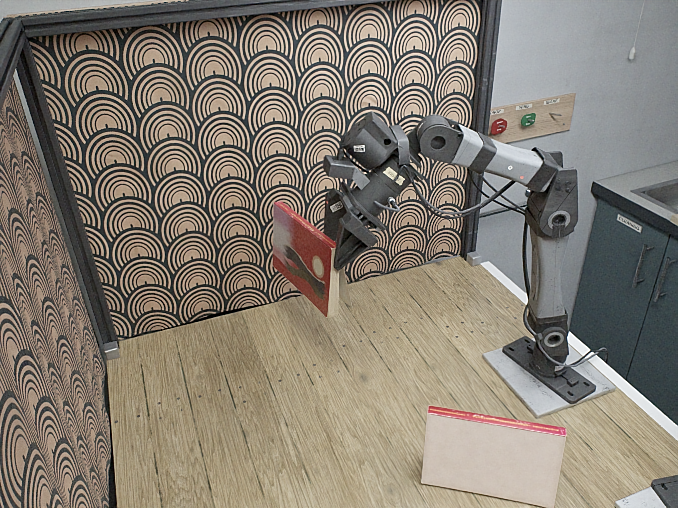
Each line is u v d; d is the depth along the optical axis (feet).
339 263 3.274
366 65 4.133
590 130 6.458
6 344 1.989
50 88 3.484
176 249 4.293
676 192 6.799
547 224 3.262
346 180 4.546
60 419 2.465
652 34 6.149
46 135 3.510
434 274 5.096
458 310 4.655
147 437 3.667
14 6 3.855
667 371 6.574
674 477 3.222
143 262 4.252
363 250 3.195
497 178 6.254
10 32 2.849
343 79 4.140
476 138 3.072
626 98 6.442
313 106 4.146
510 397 3.853
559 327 3.682
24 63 3.288
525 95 5.872
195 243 4.346
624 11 5.859
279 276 4.732
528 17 5.451
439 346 4.300
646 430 3.587
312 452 3.529
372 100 4.274
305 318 4.632
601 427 3.618
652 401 6.884
